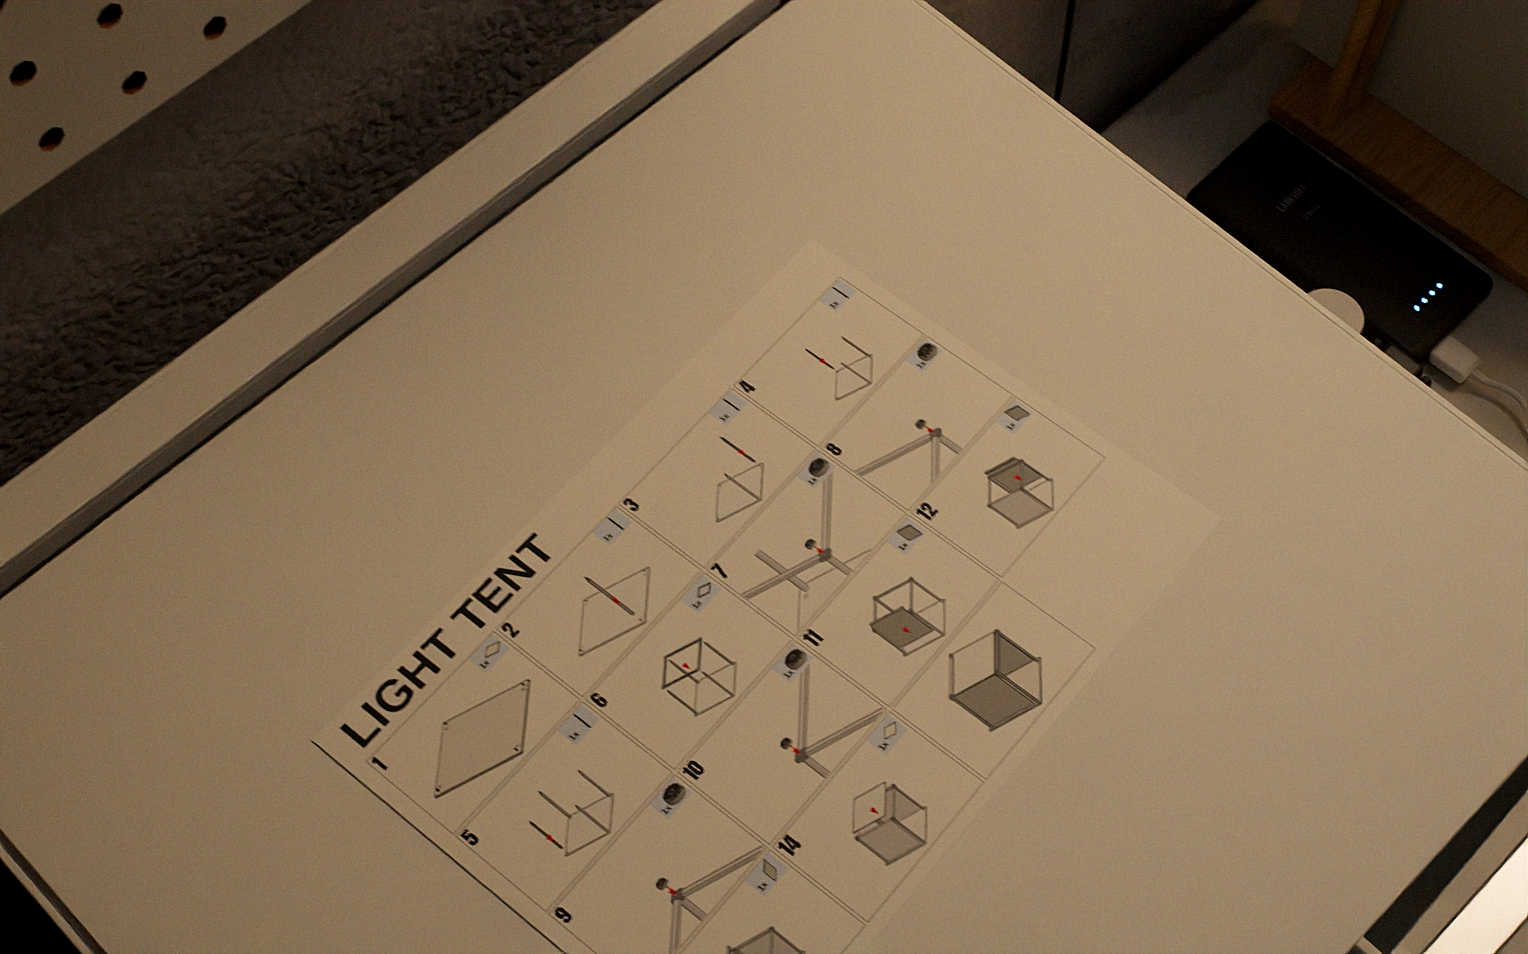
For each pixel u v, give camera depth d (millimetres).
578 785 592
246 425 645
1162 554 626
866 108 701
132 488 648
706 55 726
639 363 656
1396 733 601
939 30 717
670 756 596
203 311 697
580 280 670
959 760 596
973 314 665
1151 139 1140
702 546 626
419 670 608
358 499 634
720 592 619
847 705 603
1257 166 1112
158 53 568
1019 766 596
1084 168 691
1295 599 620
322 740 598
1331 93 1103
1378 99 1138
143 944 571
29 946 893
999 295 668
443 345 658
